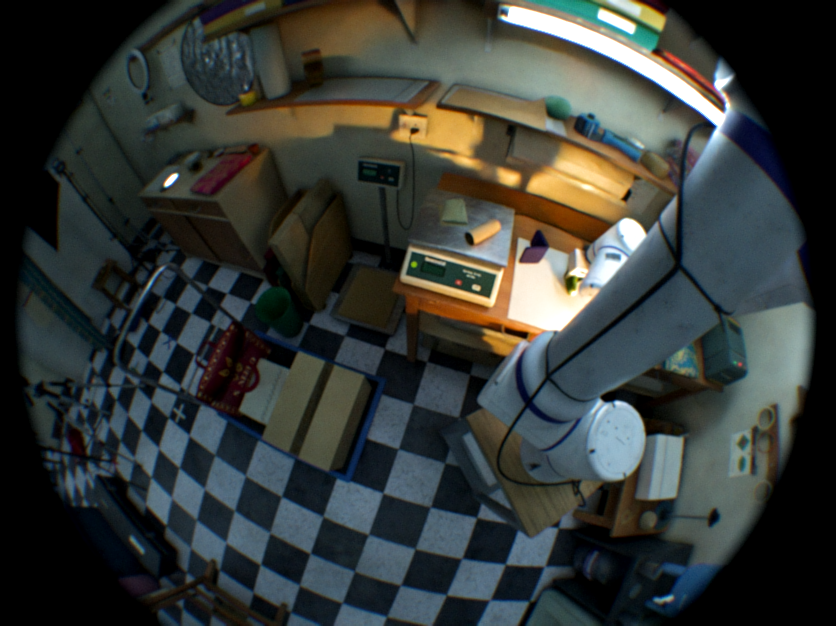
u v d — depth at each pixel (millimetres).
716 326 657
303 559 992
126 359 1419
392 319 1537
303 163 1277
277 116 1017
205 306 1654
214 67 698
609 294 244
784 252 59
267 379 1213
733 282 107
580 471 410
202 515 1021
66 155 658
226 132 1131
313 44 668
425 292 812
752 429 446
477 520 1132
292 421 1004
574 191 968
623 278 222
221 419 1315
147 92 776
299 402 1042
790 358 322
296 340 1561
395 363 1515
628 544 693
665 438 810
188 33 478
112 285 1573
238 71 738
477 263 755
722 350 597
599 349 260
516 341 1162
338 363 1373
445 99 652
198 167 1156
